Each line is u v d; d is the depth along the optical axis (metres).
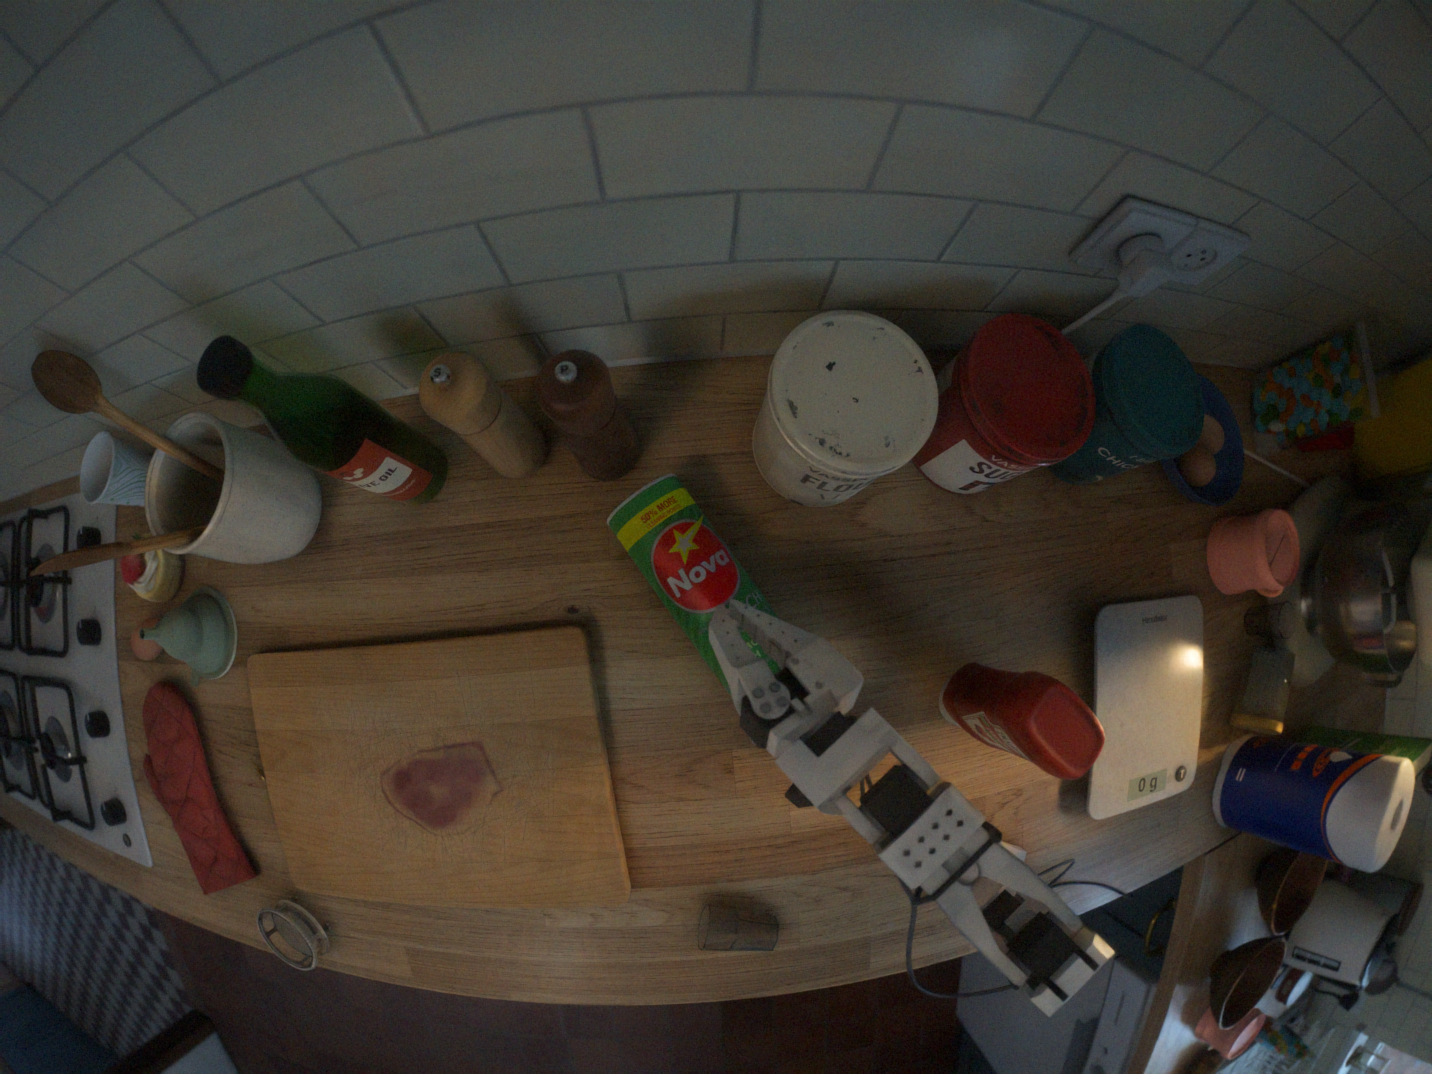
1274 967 0.332
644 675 0.473
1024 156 0.244
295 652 0.452
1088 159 0.236
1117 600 0.482
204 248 0.233
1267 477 0.501
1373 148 0.115
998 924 0.314
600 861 0.430
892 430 0.356
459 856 0.428
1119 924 0.609
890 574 0.485
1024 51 0.171
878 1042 1.200
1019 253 0.346
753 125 0.236
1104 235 0.295
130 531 0.487
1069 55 0.166
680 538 0.423
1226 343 0.464
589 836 0.433
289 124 0.176
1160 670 0.454
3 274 0.148
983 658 0.475
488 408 0.360
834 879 0.448
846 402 0.357
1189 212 0.260
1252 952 0.343
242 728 0.460
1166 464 0.458
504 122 0.215
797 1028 1.215
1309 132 0.141
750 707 0.310
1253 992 0.336
